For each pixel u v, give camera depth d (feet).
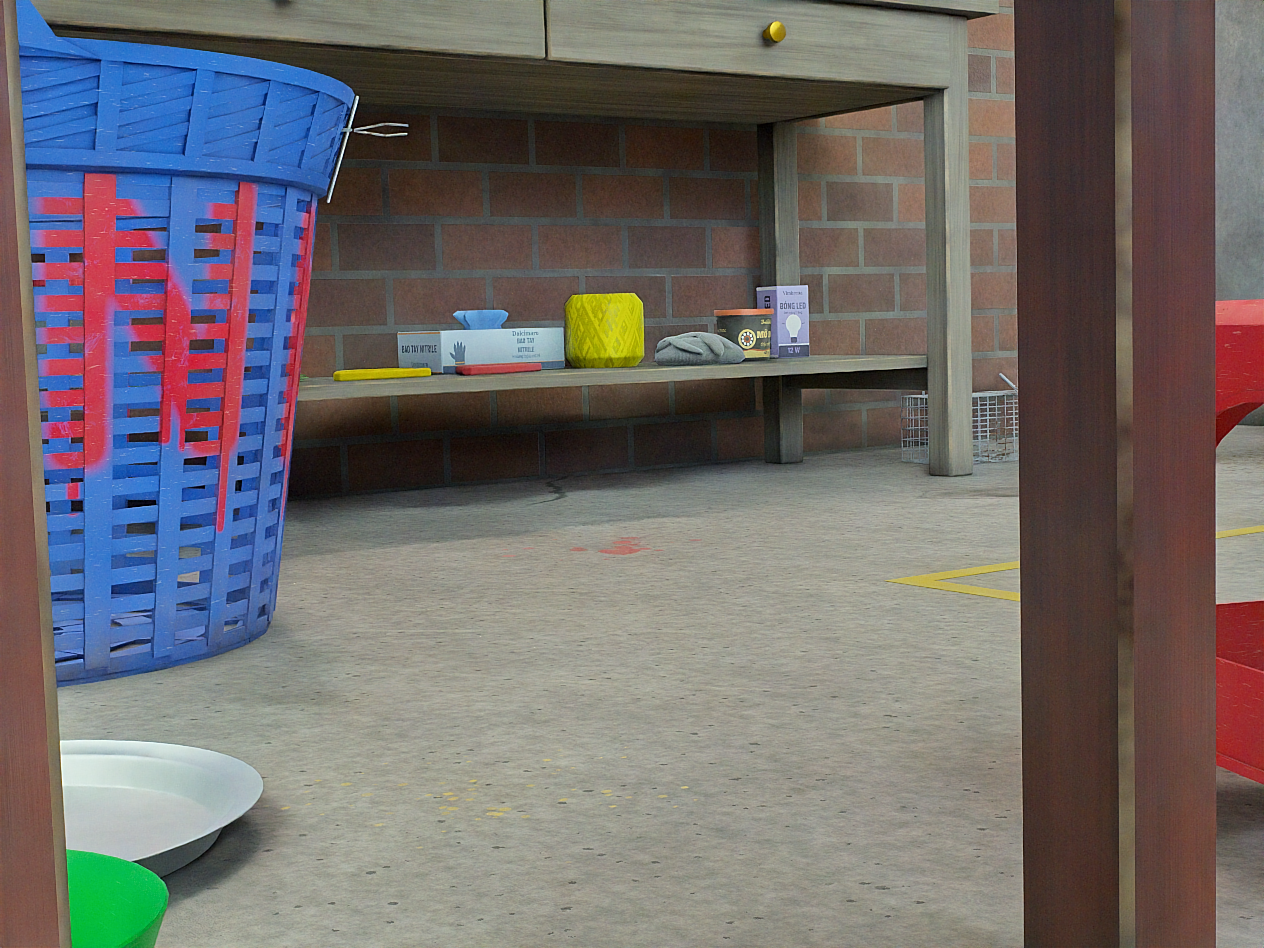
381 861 2.890
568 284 10.089
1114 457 2.060
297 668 4.578
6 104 1.301
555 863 2.852
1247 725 2.662
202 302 4.508
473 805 3.213
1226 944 2.401
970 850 2.855
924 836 2.940
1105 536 2.080
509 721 3.889
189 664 4.679
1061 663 2.152
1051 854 2.189
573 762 3.508
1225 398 2.799
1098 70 2.038
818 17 8.663
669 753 3.558
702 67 8.273
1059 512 2.136
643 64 8.086
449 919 2.596
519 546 6.987
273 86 4.513
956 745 3.553
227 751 3.687
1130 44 2.013
